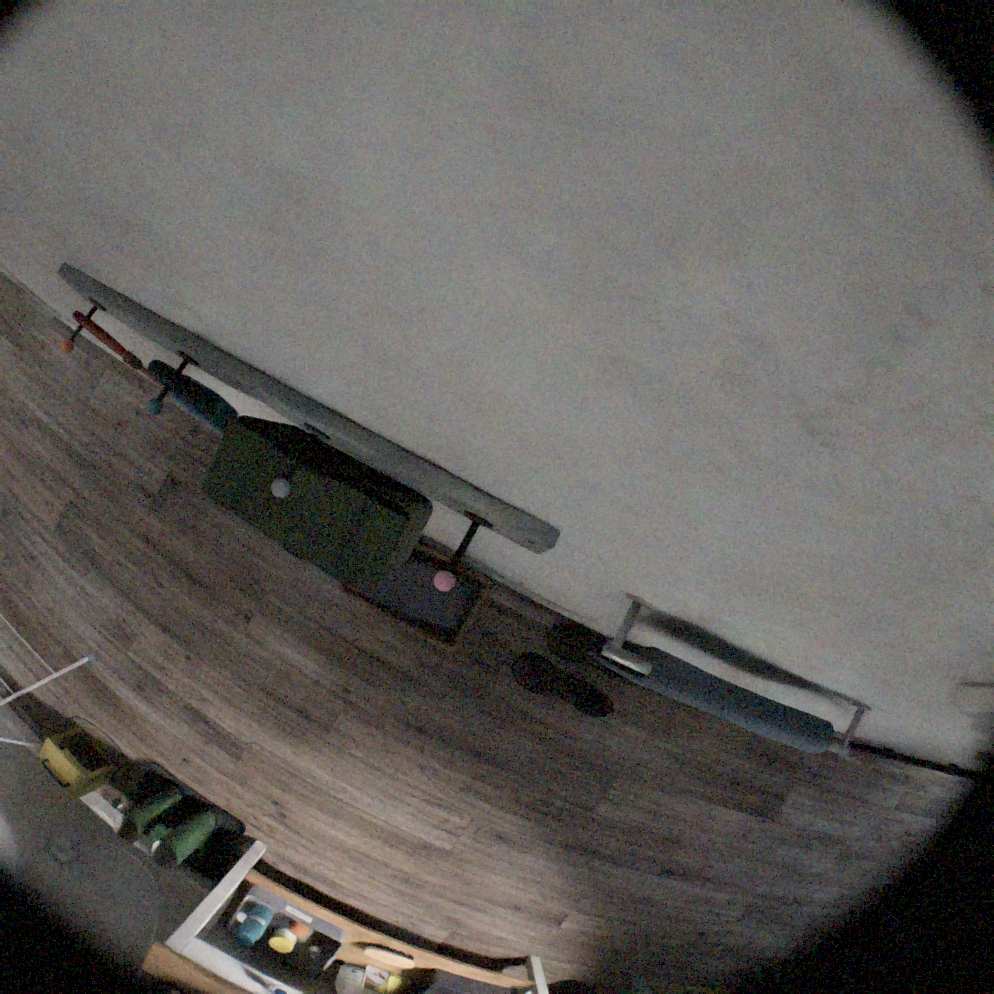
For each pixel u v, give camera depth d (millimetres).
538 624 1644
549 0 78
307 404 563
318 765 1535
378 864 1447
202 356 577
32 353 1875
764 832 1431
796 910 1306
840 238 92
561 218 142
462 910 1399
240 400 940
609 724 1565
